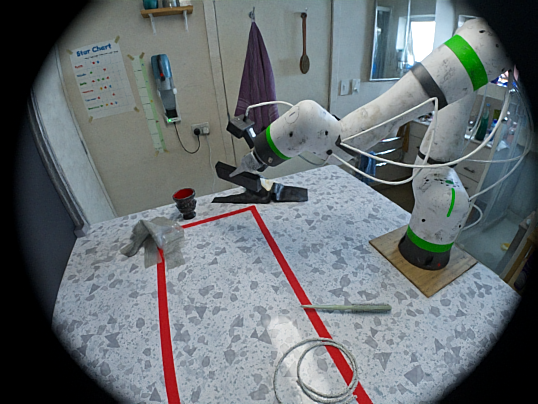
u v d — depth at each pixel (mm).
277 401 403
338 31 1592
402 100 484
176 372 450
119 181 1534
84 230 841
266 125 1595
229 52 1426
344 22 1585
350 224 847
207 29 1304
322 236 801
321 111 512
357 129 548
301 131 512
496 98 1800
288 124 525
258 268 695
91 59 1150
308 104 500
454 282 602
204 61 1395
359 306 544
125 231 865
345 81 1810
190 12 1207
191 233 845
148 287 644
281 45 1519
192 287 644
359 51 1736
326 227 840
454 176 603
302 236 805
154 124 1455
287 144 546
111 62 1201
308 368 455
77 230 820
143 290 635
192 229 864
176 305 594
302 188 1023
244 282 654
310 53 1616
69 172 1090
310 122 499
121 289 636
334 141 552
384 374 429
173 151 1585
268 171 1953
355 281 638
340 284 633
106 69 1206
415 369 428
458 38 396
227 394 415
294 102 1750
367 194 1013
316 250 746
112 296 614
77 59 1117
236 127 609
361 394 402
